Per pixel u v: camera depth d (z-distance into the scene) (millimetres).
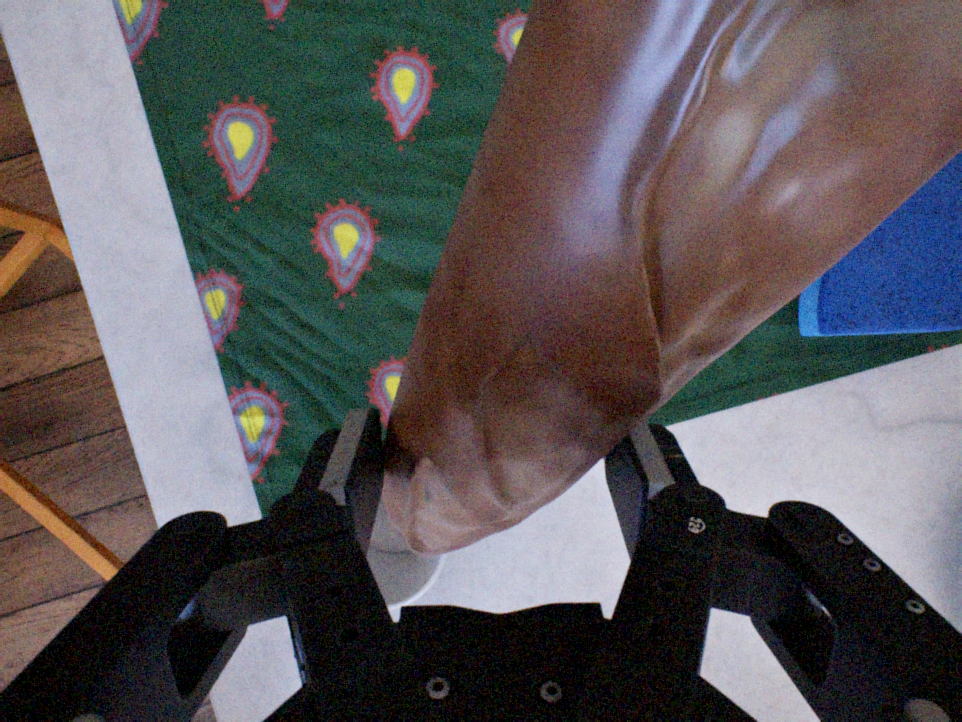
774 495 335
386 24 336
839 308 306
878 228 306
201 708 1262
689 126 67
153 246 338
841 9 56
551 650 95
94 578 1264
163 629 102
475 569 336
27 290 1265
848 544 113
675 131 67
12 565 1266
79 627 99
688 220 78
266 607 123
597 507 336
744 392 334
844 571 107
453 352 115
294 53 336
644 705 77
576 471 146
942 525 334
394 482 171
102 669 92
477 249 97
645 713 76
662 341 97
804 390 335
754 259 82
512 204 87
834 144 68
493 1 335
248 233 337
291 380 336
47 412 1265
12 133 1266
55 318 1265
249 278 337
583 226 81
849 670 101
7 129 1266
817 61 63
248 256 337
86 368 1264
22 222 1065
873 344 333
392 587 290
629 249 80
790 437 335
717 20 59
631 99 68
